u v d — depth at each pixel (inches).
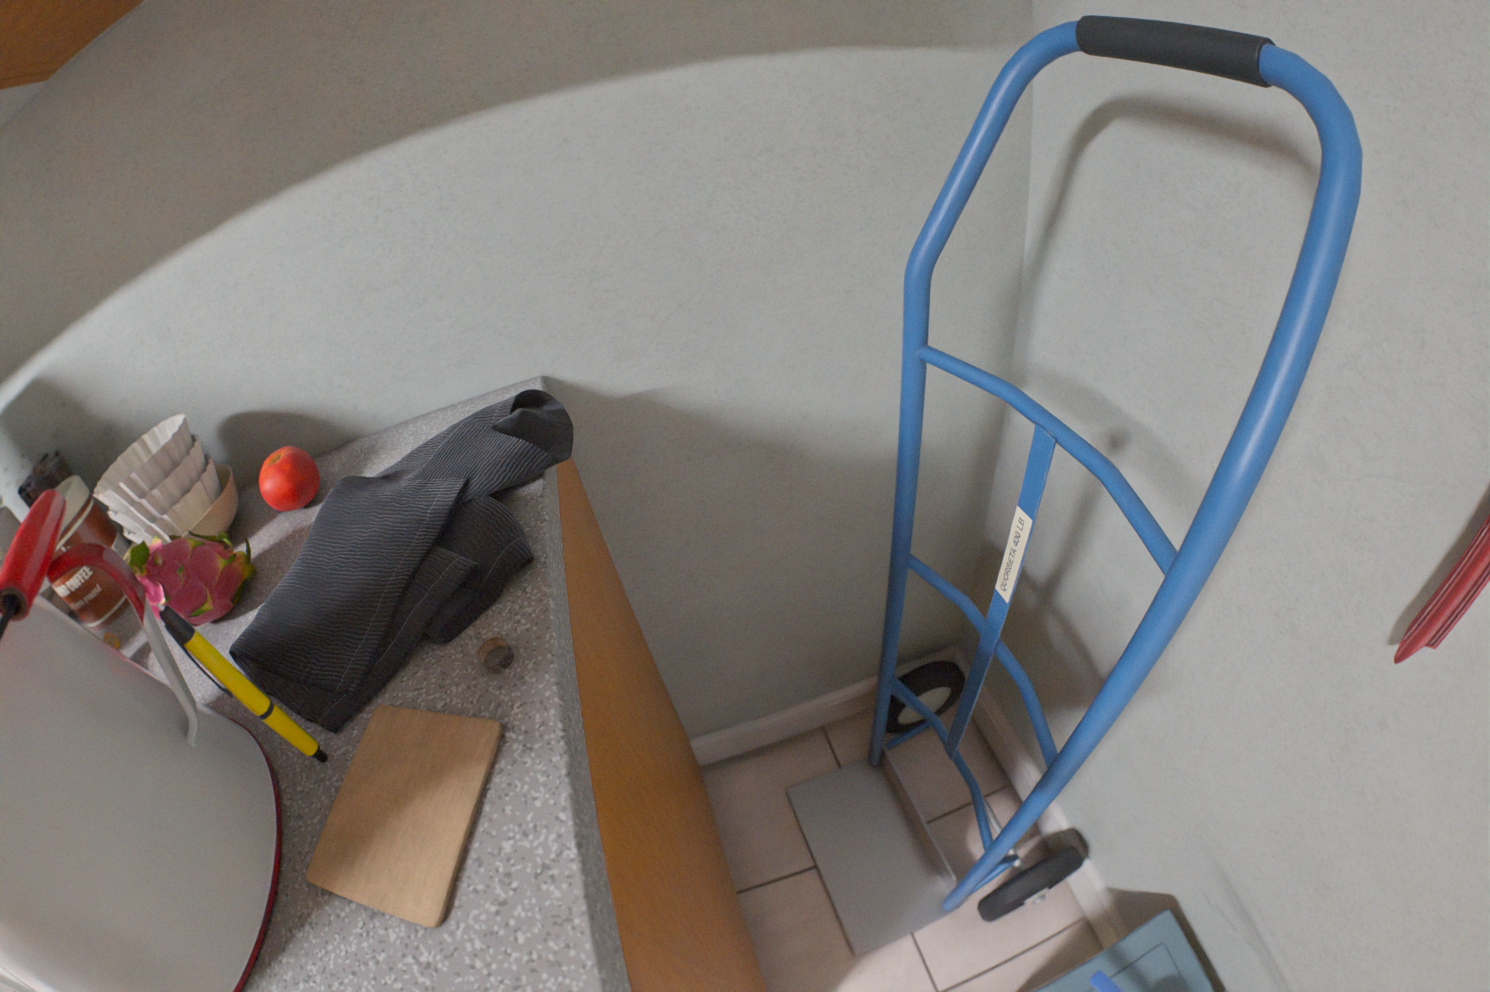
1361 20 5.91
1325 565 13.86
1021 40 18.43
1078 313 23.38
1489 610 7.47
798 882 38.80
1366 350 10.60
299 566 14.89
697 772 42.10
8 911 3.31
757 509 31.32
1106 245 20.16
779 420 28.09
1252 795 18.13
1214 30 7.79
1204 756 21.19
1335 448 12.67
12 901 3.44
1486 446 7.15
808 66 18.03
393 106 15.08
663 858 16.58
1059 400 26.79
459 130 16.41
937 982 31.68
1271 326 13.93
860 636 41.92
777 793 44.33
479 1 13.73
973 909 34.96
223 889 7.48
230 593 14.91
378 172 16.32
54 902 4.17
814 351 26.18
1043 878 29.28
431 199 17.60
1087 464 15.22
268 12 11.16
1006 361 29.53
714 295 23.22
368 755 10.93
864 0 16.62
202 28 10.33
